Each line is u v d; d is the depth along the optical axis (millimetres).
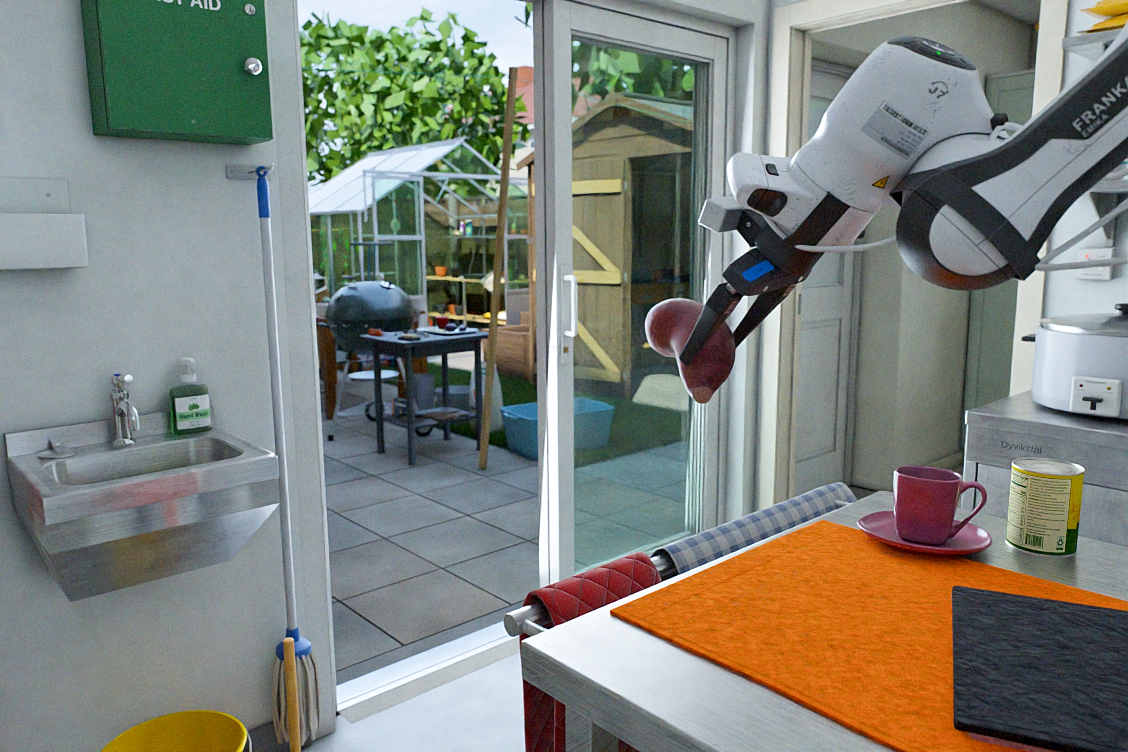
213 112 1690
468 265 11203
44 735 1734
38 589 1695
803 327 3912
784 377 3231
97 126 1635
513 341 7363
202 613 1925
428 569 3258
